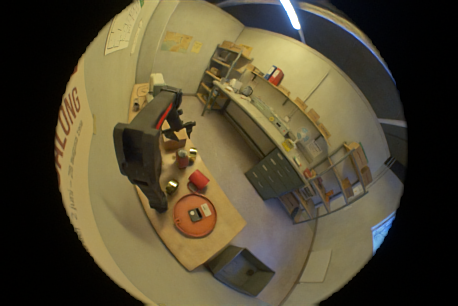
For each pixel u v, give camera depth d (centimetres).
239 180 169.1
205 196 48.9
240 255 85.6
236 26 123.7
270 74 135.4
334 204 179.6
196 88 254.2
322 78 93.8
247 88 180.3
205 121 221.6
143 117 12.8
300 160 133.3
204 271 39.7
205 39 133.7
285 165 122.7
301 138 143.1
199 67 199.2
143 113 13.3
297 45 92.9
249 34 137.9
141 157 13.5
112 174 14.7
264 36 121.6
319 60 81.7
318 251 87.1
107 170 12.3
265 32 113.4
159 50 99.4
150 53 64.5
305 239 137.3
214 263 61.4
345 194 77.6
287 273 67.6
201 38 126.8
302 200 141.6
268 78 143.2
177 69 168.1
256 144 231.3
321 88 104.0
